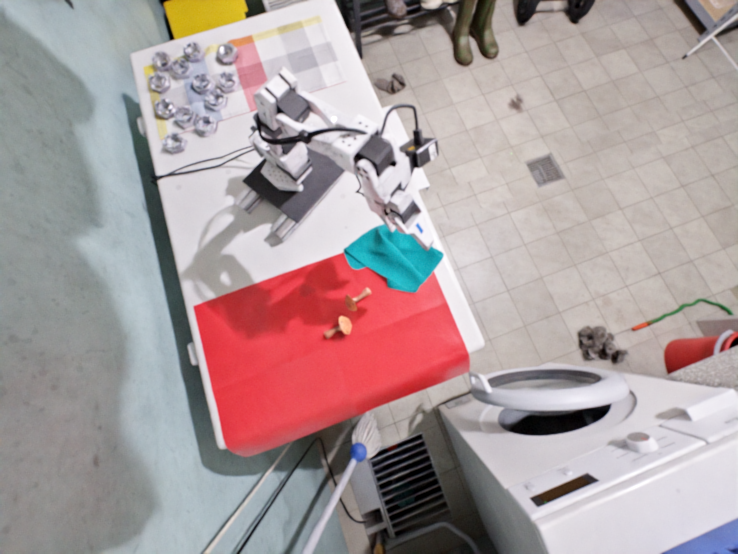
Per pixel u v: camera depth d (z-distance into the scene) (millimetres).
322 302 547
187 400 605
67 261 458
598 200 1504
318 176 566
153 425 504
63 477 355
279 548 733
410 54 1716
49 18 610
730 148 1561
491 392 817
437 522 1178
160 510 461
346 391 511
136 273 592
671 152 1559
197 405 629
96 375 439
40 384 366
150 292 612
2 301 358
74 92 604
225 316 545
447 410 1178
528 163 1555
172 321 646
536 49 1714
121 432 445
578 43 1721
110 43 805
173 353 614
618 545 461
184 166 610
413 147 345
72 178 523
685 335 1354
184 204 596
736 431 517
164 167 614
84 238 503
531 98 1642
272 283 557
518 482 595
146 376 526
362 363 524
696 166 1540
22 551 300
